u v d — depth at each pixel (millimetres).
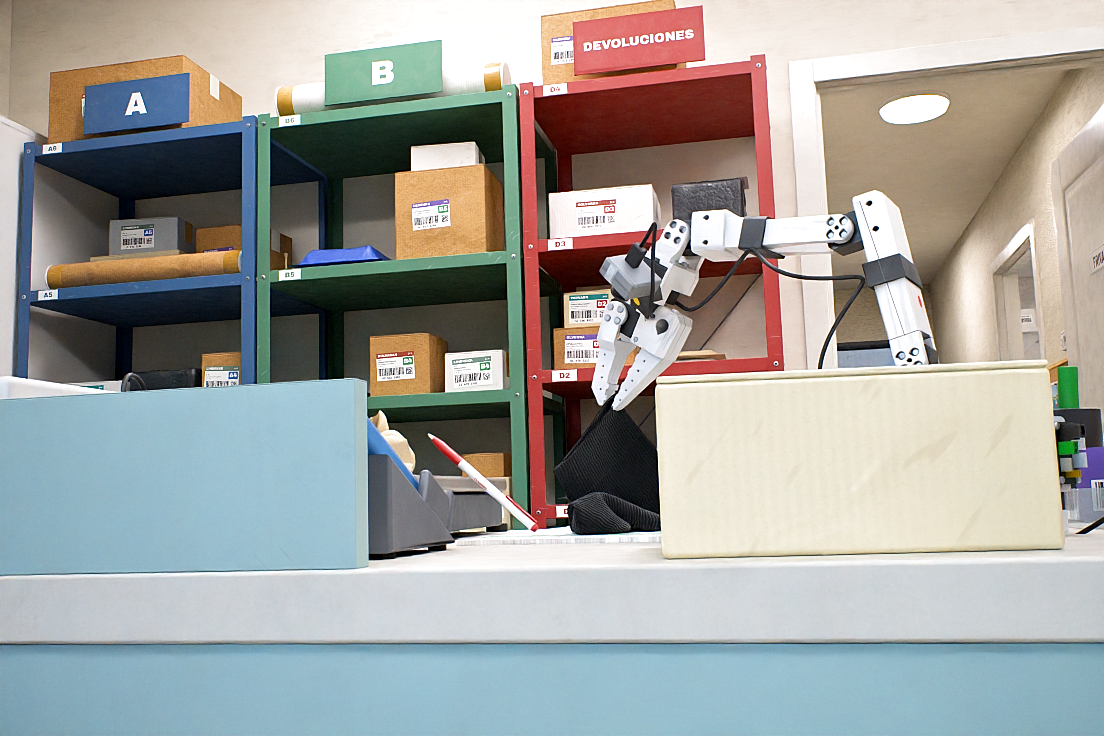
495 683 551
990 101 4331
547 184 3047
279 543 585
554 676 545
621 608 537
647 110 2707
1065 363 4294
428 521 726
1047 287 4560
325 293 2863
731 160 2942
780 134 2919
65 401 626
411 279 2718
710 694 527
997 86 4170
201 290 2772
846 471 564
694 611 529
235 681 584
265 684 579
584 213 2597
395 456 700
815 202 2866
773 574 523
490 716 550
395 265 2630
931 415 562
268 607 580
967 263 6470
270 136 2809
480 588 555
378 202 3165
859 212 794
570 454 888
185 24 3388
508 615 550
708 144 2961
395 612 564
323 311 3127
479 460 2574
